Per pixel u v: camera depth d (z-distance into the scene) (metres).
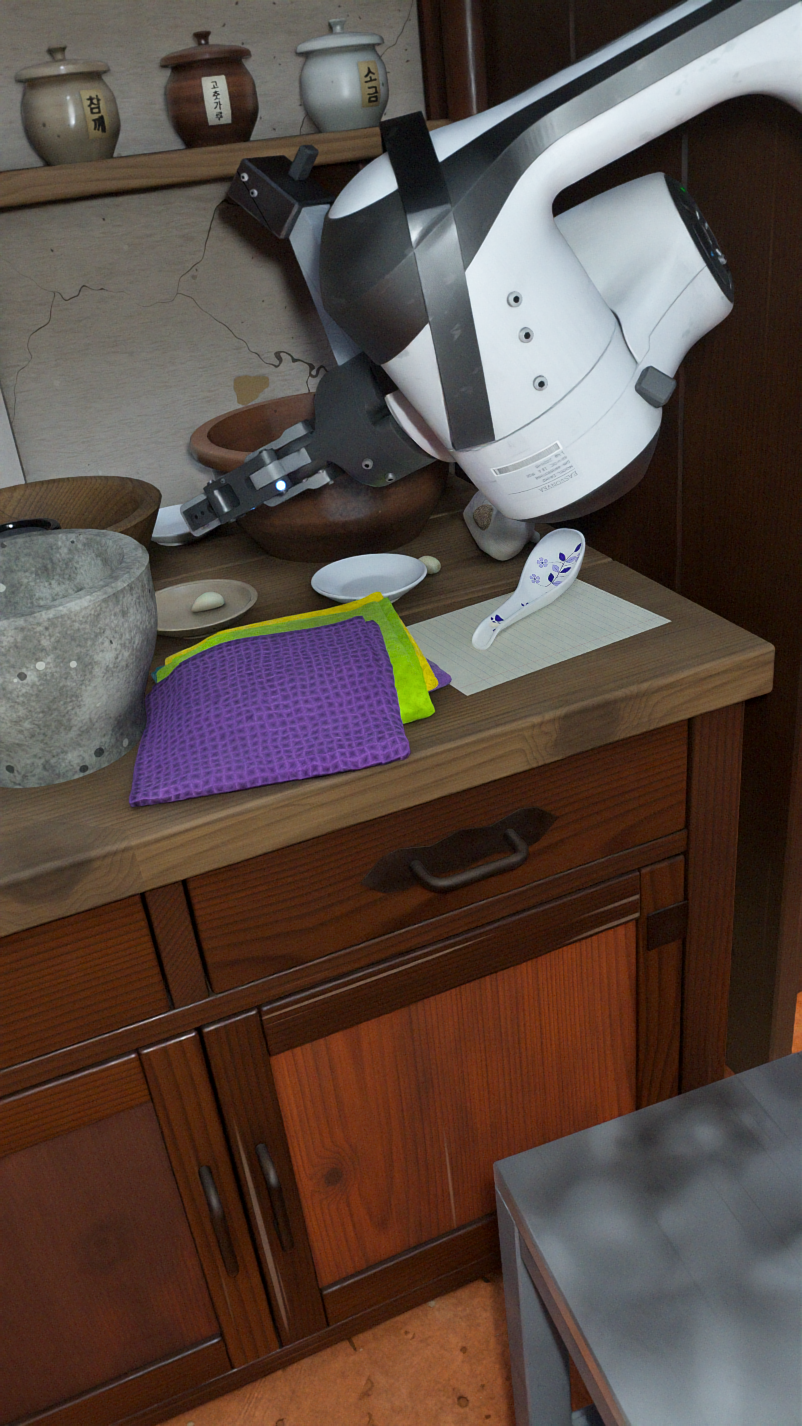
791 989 1.081
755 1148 0.587
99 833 0.643
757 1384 0.480
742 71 0.423
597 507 0.520
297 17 1.066
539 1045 0.874
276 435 1.106
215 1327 0.863
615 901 0.832
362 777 0.677
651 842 0.826
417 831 0.732
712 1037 0.944
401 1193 0.883
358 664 0.723
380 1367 0.978
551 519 0.519
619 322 0.509
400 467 0.643
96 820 0.656
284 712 0.697
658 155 0.890
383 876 0.735
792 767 0.955
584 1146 0.600
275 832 0.669
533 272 0.451
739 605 0.958
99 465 1.167
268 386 1.202
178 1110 0.750
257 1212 0.820
